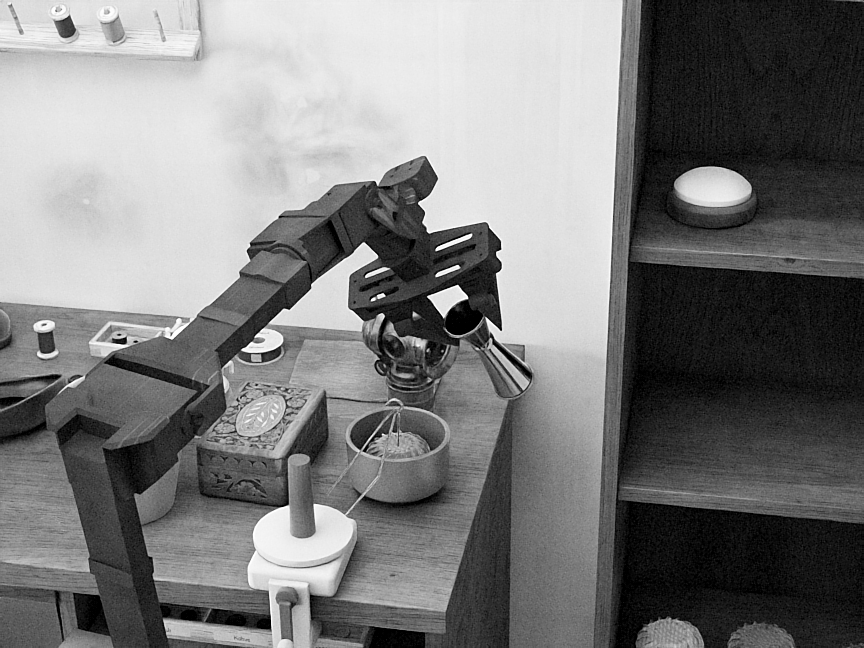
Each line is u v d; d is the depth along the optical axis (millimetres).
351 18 1928
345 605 1616
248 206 2069
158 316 2149
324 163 2022
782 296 1953
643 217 1728
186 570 1658
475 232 1476
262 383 1860
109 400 1195
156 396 1195
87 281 2166
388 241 1439
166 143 2050
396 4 1910
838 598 2135
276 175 2042
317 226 1357
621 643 2066
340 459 1838
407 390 1862
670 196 1722
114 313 2158
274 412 1804
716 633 2082
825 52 1808
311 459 1821
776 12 1798
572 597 2257
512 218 2009
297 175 2036
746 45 1821
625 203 1633
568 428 2133
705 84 1851
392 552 1681
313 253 1357
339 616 1623
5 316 2081
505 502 2099
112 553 1216
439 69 1937
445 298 2078
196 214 2089
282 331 2109
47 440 1880
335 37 1943
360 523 1727
